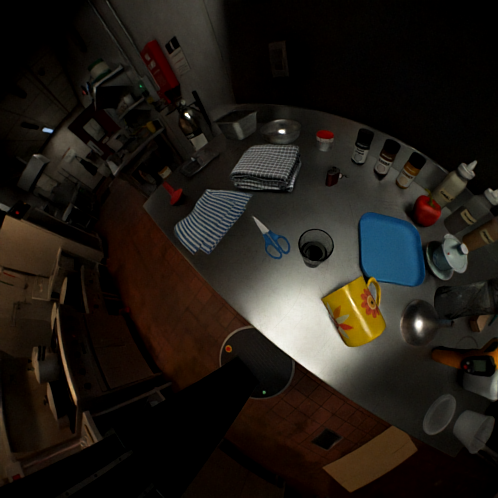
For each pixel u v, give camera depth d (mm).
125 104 443
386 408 223
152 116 743
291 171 329
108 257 1763
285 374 855
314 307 297
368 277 280
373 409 228
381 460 712
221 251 352
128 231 1777
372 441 800
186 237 371
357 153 326
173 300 1345
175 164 1553
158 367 1212
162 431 224
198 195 416
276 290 314
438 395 200
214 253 354
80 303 928
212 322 1244
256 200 374
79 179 2304
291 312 301
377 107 221
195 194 420
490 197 125
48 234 643
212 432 342
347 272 303
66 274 902
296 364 1086
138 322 1362
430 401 202
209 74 296
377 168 330
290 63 189
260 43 148
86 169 2333
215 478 531
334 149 395
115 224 1957
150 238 1611
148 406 841
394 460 678
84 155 1961
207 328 1238
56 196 1262
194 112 489
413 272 278
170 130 891
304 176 375
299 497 695
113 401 603
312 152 400
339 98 258
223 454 773
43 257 656
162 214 428
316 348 279
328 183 345
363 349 265
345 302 215
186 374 1165
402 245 295
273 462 867
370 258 300
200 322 1258
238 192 388
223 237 360
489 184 140
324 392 1003
